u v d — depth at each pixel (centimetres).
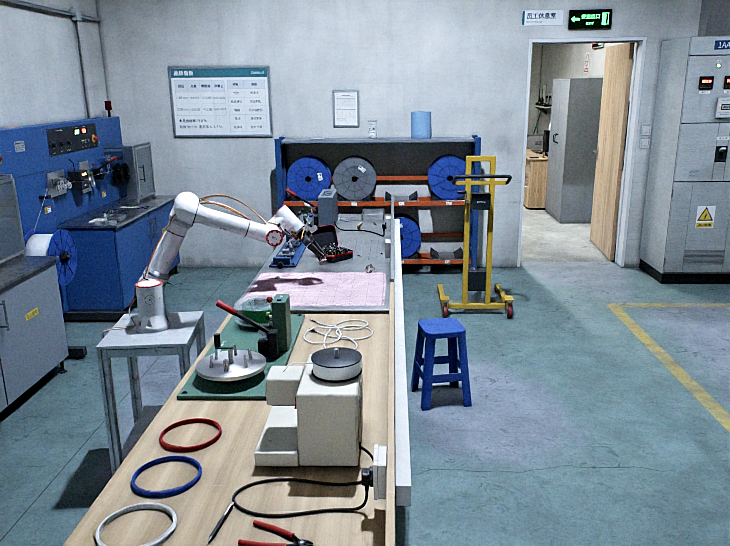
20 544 274.5
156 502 156.8
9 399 372.4
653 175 625.8
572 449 338.6
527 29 610.5
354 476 165.9
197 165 653.8
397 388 190.3
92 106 606.8
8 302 371.2
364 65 623.5
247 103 634.8
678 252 597.3
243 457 174.9
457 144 640.2
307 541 141.2
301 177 625.8
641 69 616.8
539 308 548.1
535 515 287.7
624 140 654.3
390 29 614.2
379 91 629.3
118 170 614.8
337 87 629.6
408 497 145.3
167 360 453.1
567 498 299.2
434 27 612.6
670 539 272.7
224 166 653.2
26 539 277.4
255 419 194.5
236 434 186.4
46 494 307.2
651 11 603.4
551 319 522.6
